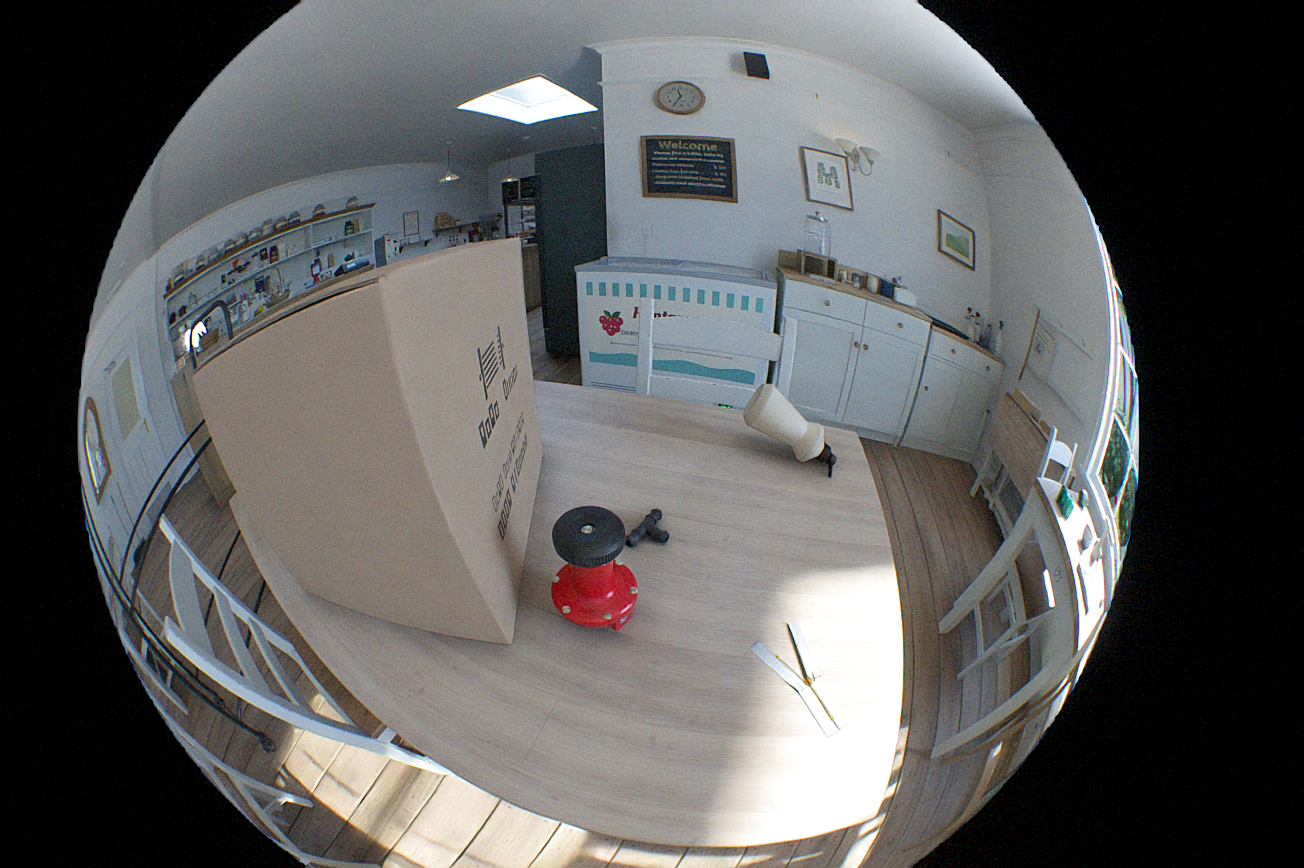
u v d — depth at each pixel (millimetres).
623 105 1594
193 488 1294
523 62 1391
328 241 2809
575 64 1553
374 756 465
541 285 2713
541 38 1031
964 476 1409
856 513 409
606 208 2111
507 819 399
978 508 1143
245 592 800
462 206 5208
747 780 150
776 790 130
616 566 320
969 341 1225
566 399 707
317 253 2720
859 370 1653
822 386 1809
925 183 1016
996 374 1122
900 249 1442
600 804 146
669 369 1902
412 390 162
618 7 665
